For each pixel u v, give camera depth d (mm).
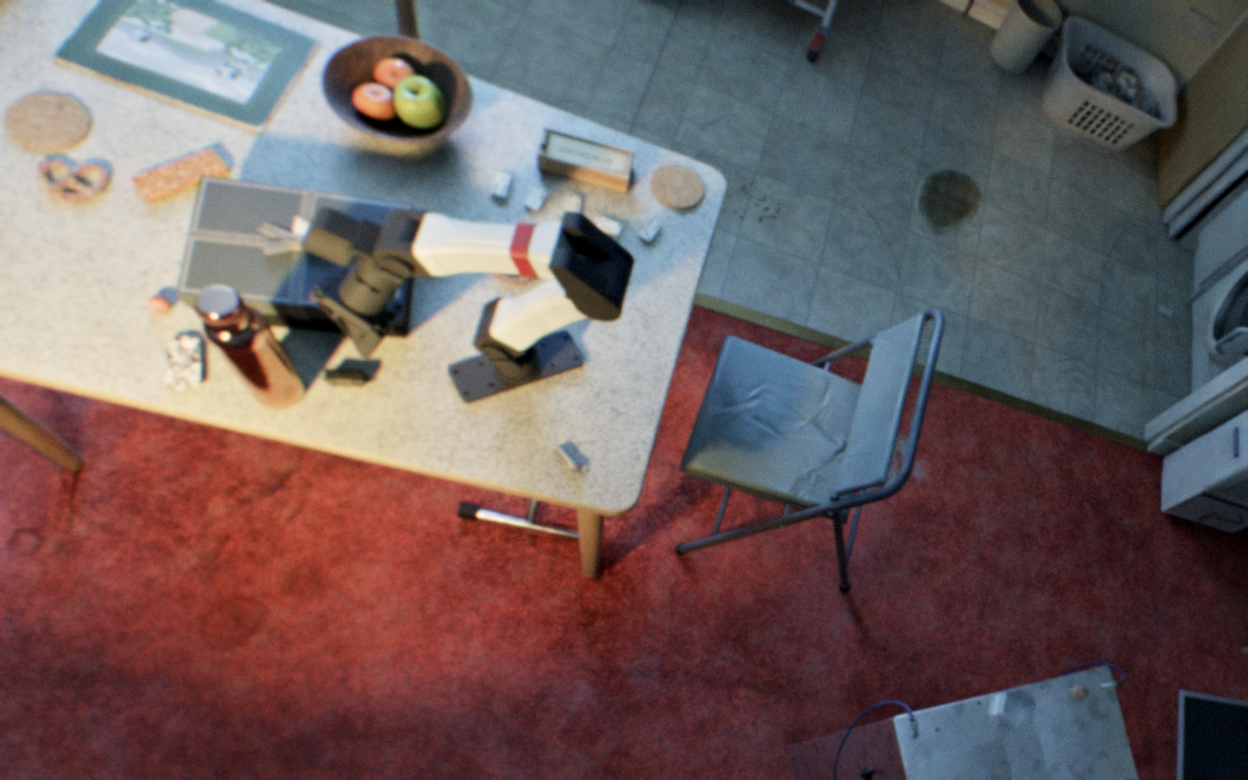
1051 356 2840
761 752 2029
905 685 2265
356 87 1261
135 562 1498
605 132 1492
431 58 1313
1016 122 3075
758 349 1821
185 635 1511
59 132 1052
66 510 1459
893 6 2933
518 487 1264
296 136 1221
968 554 2474
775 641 2122
